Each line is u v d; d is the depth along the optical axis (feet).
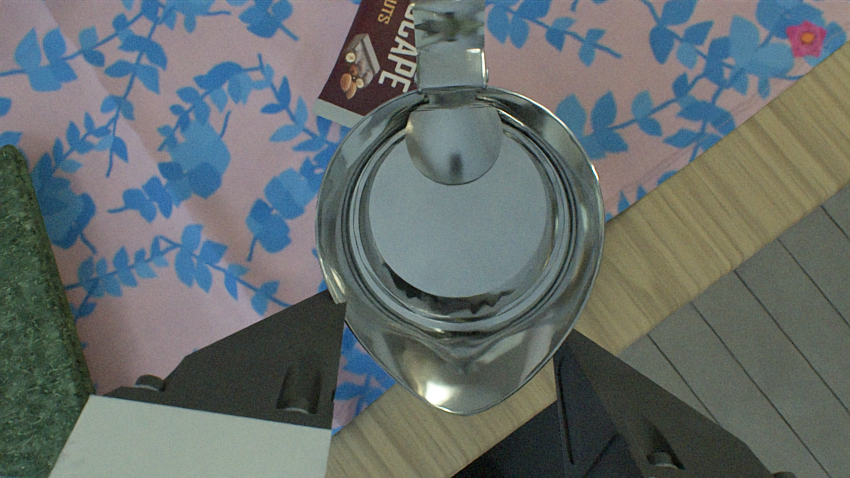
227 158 1.156
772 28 1.077
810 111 1.066
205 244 1.122
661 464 0.407
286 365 0.429
